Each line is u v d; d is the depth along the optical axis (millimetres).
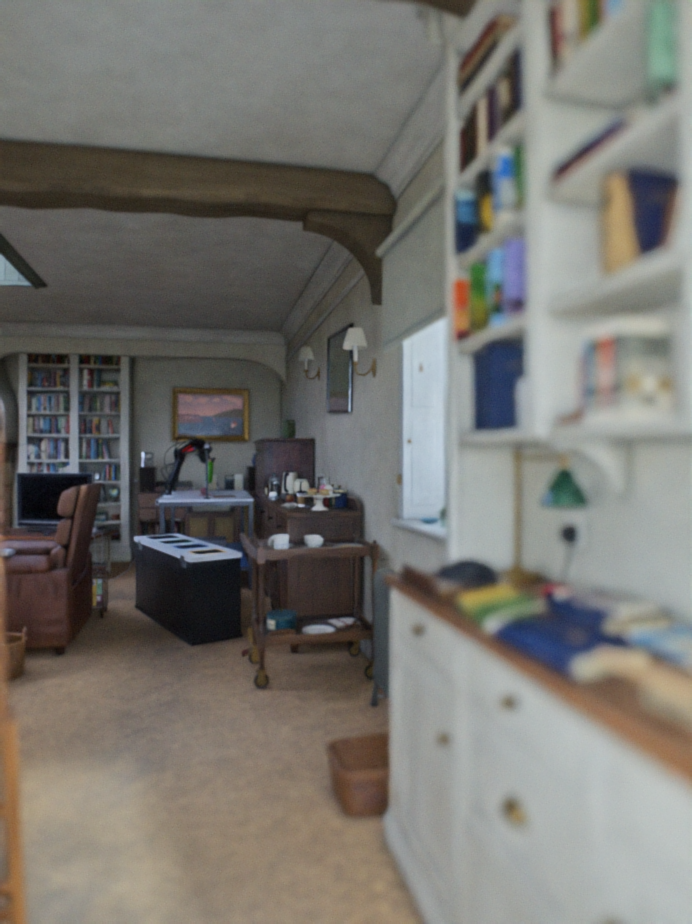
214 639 3965
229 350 7090
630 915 793
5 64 2171
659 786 750
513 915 1111
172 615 4174
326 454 4971
